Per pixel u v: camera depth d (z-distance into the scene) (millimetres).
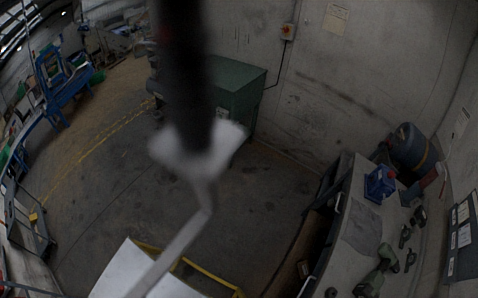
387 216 526
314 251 997
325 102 1175
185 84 75
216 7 1113
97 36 3091
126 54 4407
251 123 1723
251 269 1121
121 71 3432
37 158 1552
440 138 485
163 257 195
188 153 117
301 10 805
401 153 654
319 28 828
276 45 1107
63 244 938
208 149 119
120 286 335
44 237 694
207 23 62
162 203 1441
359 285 339
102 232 1165
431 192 482
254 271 1111
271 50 1161
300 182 1661
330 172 1588
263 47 1180
